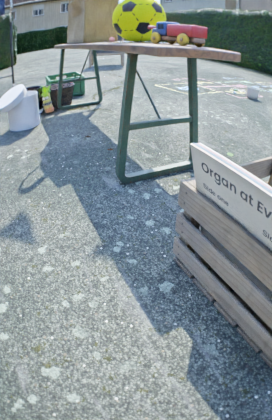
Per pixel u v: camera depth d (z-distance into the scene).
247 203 0.384
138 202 0.859
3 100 1.329
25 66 5.388
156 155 1.139
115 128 1.406
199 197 0.498
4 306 0.518
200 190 0.503
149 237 0.730
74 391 0.382
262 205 0.352
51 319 0.508
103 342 0.475
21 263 0.630
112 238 0.723
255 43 4.663
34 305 0.532
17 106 1.333
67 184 0.940
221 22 5.212
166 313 0.537
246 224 0.413
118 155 0.880
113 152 1.156
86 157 1.116
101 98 1.821
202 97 2.104
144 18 0.754
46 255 0.660
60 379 0.399
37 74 3.642
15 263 0.628
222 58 0.626
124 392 0.389
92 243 0.704
